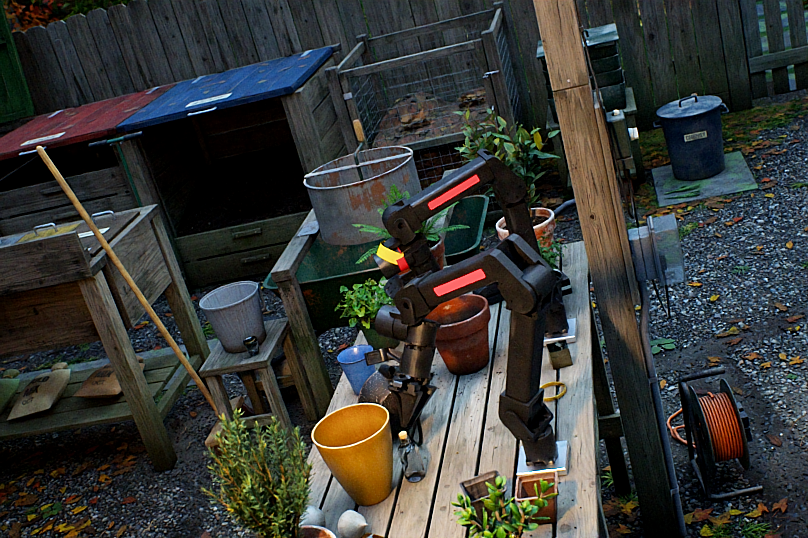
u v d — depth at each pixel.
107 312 3.694
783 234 4.483
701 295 4.150
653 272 2.551
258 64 6.117
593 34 5.498
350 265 4.226
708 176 5.303
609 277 2.563
